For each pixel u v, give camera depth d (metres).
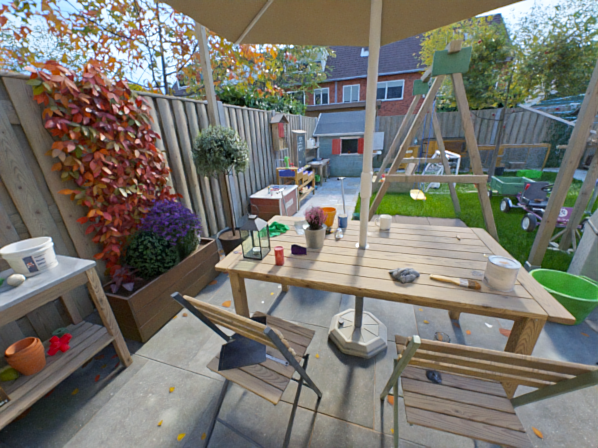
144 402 1.388
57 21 3.500
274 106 6.130
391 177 2.715
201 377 1.516
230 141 2.354
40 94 1.397
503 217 3.707
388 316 1.929
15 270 1.218
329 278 1.197
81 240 1.689
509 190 4.195
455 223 3.655
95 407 1.375
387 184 2.780
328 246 1.529
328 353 1.635
